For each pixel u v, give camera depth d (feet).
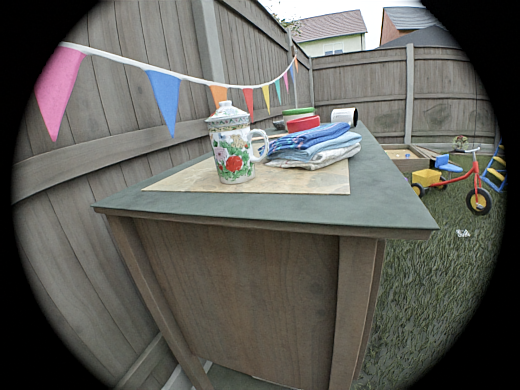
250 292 1.319
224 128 1.156
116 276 1.833
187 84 2.701
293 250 1.081
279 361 1.538
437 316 3.040
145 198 1.277
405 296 3.504
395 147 11.701
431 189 7.124
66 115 1.418
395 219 0.723
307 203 0.934
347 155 1.470
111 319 1.753
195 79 2.314
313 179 1.184
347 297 0.958
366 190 0.979
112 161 1.733
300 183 1.151
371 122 12.488
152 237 1.456
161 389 2.223
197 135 2.811
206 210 1.001
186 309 1.683
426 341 2.634
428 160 8.646
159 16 2.167
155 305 1.652
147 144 2.075
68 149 1.393
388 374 2.347
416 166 8.918
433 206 6.109
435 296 3.373
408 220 0.704
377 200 0.873
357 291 0.926
